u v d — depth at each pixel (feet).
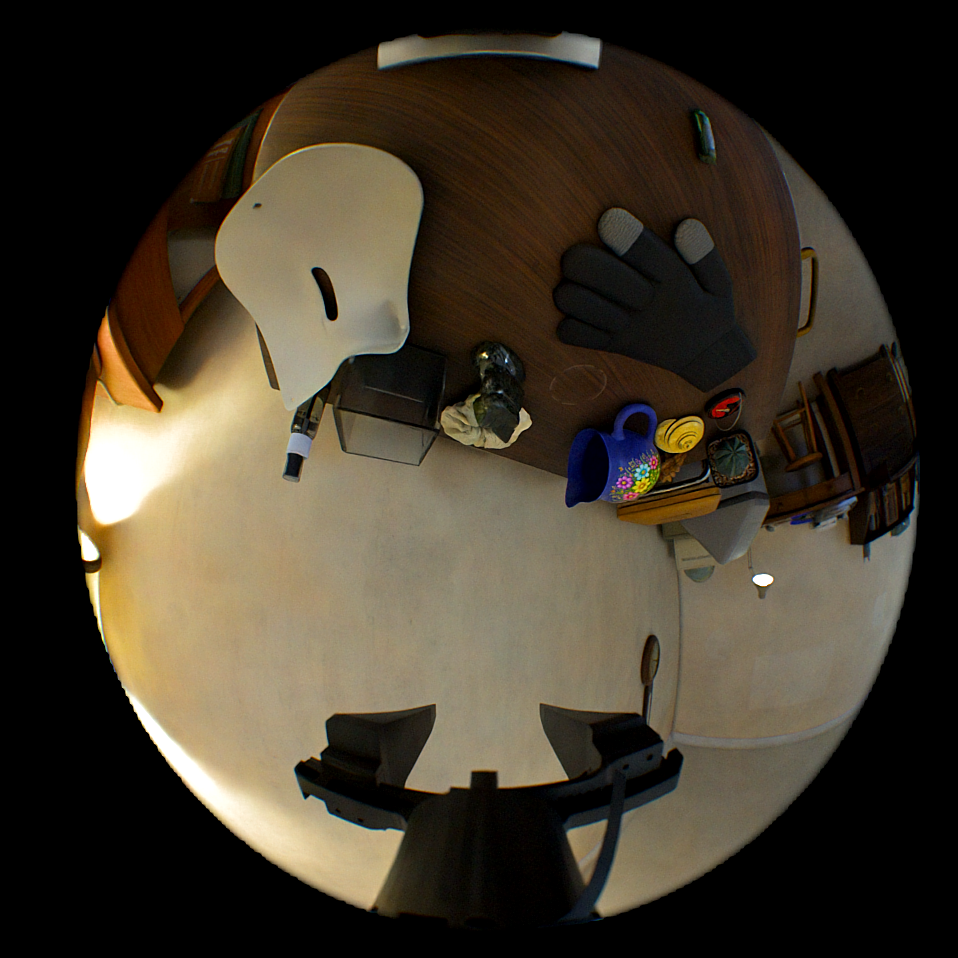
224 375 0.628
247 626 0.538
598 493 1.063
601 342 0.520
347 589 0.879
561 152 0.166
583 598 1.959
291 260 0.258
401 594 1.033
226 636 0.453
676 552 4.093
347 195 0.182
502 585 1.433
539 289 0.427
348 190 0.173
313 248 0.258
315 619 0.749
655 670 2.721
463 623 1.195
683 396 0.729
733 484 0.943
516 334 0.550
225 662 0.404
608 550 2.470
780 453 3.134
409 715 0.282
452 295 0.439
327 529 0.890
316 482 0.901
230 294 0.607
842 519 1.502
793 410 2.783
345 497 0.978
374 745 0.187
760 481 2.063
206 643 0.368
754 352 0.413
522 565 1.584
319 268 0.311
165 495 0.368
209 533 0.517
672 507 1.645
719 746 2.157
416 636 1.015
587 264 0.333
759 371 0.502
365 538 0.996
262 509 0.712
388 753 0.199
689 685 3.724
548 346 0.585
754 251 0.186
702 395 0.703
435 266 0.370
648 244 0.268
